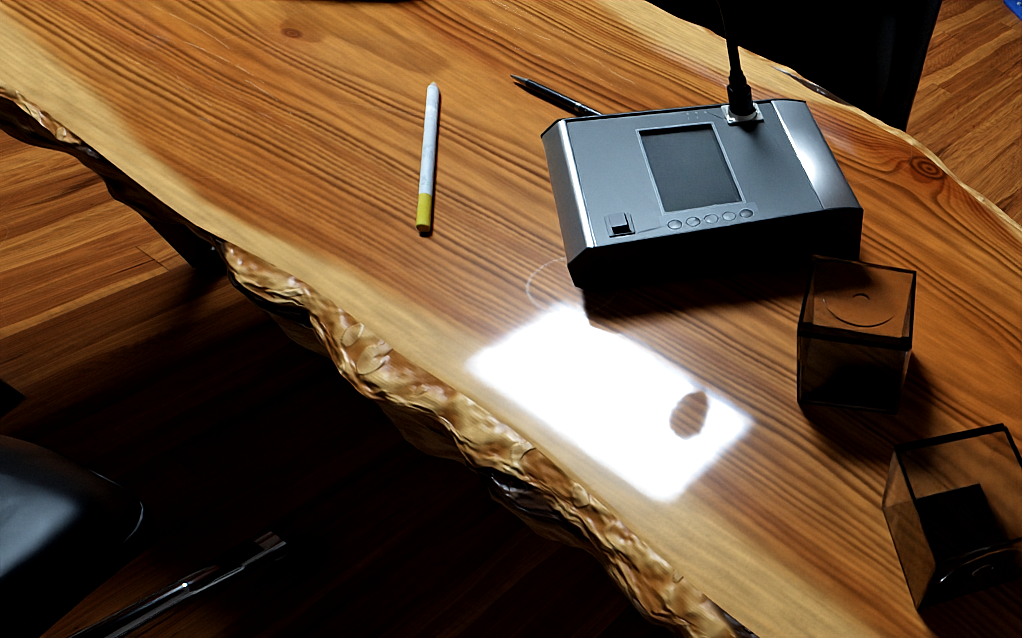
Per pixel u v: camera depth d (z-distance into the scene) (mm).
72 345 1110
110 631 803
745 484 430
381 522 1064
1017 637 413
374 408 1169
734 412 459
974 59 2452
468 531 1087
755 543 409
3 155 1284
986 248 628
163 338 1153
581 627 1044
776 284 538
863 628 394
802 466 447
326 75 555
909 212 632
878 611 402
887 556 424
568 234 471
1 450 629
